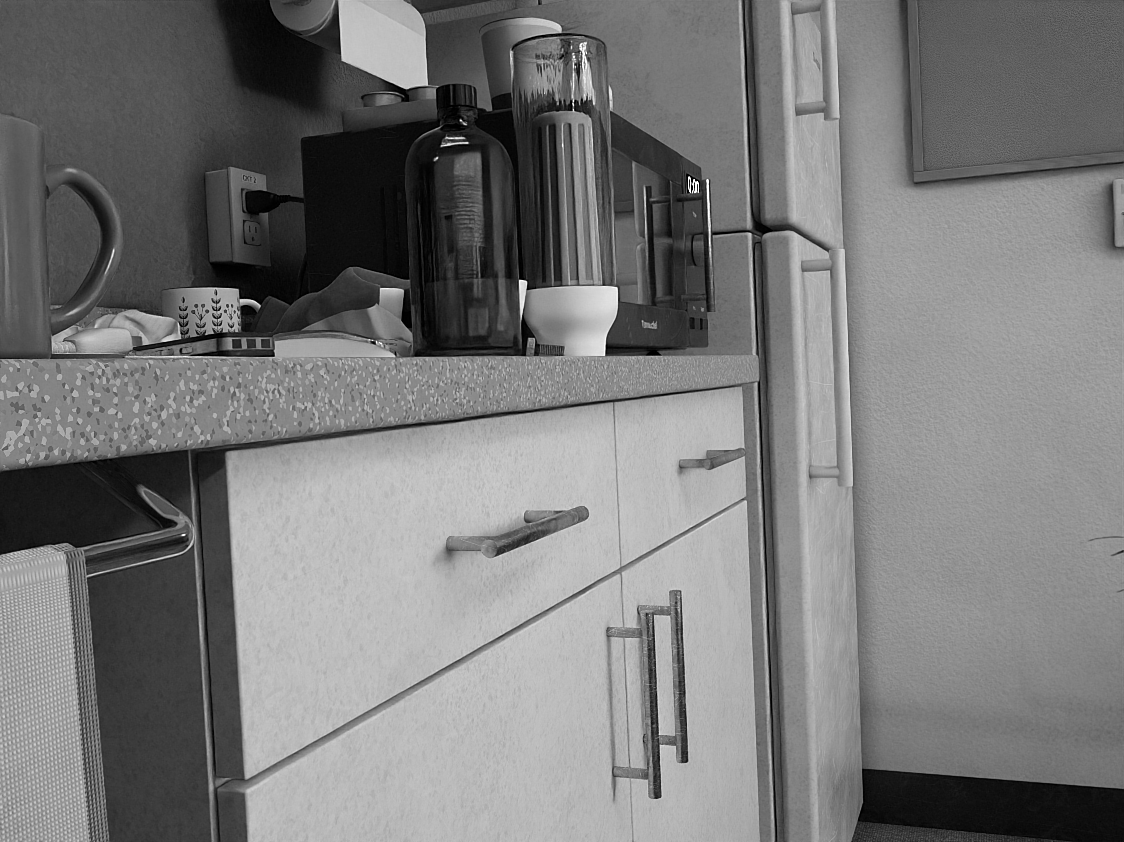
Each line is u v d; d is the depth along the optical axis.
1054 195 1.991
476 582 0.767
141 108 1.294
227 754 0.532
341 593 0.610
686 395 1.297
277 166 1.539
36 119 1.151
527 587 0.849
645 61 1.656
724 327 1.634
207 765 0.535
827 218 1.901
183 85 1.363
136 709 0.548
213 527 0.528
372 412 0.598
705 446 1.374
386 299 1.014
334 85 1.679
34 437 0.387
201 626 0.533
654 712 1.000
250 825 0.531
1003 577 2.054
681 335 1.453
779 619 1.629
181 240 1.352
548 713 0.880
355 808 0.617
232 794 0.532
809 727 1.621
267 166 1.518
